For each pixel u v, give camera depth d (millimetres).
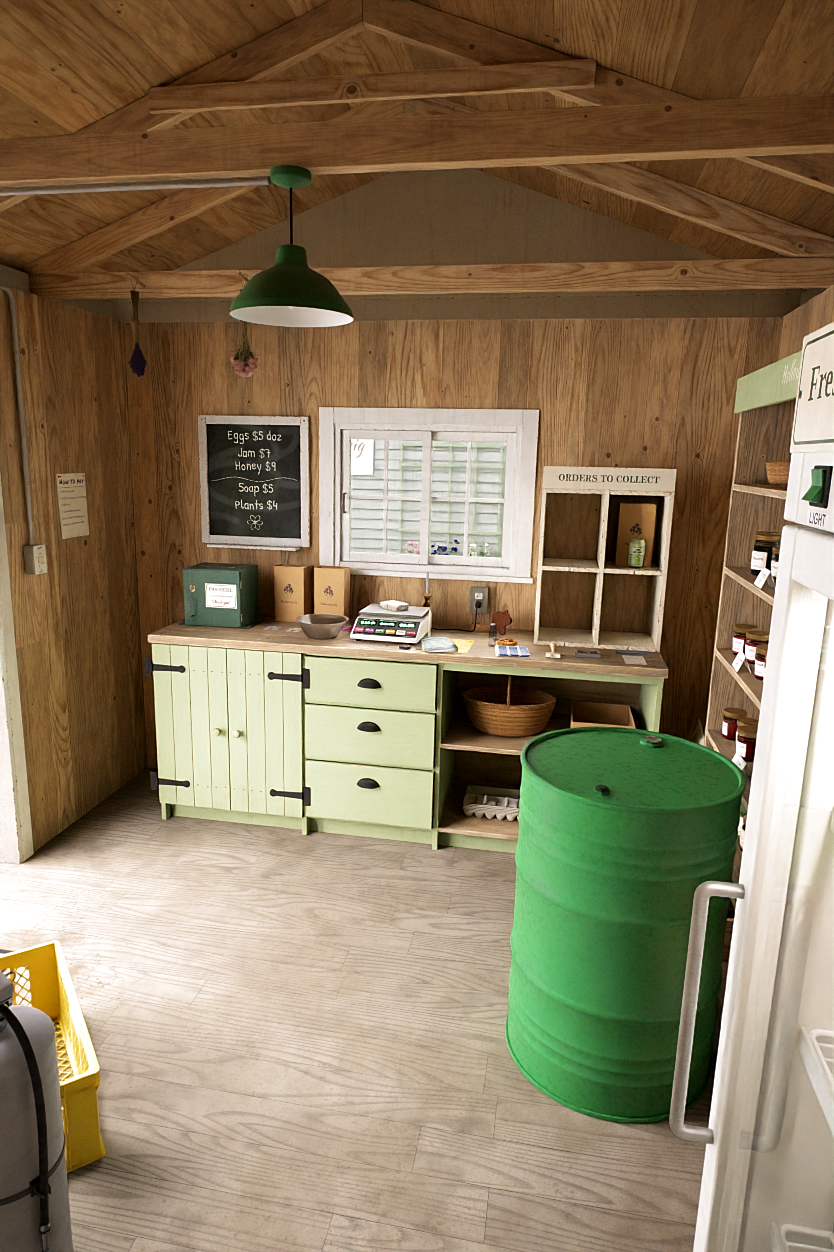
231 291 3073
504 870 3316
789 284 2714
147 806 3837
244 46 2278
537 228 3392
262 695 3451
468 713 3541
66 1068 2201
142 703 4215
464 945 2800
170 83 2338
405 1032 2371
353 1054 2279
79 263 3121
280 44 2259
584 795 1963
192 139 1730
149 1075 2186
